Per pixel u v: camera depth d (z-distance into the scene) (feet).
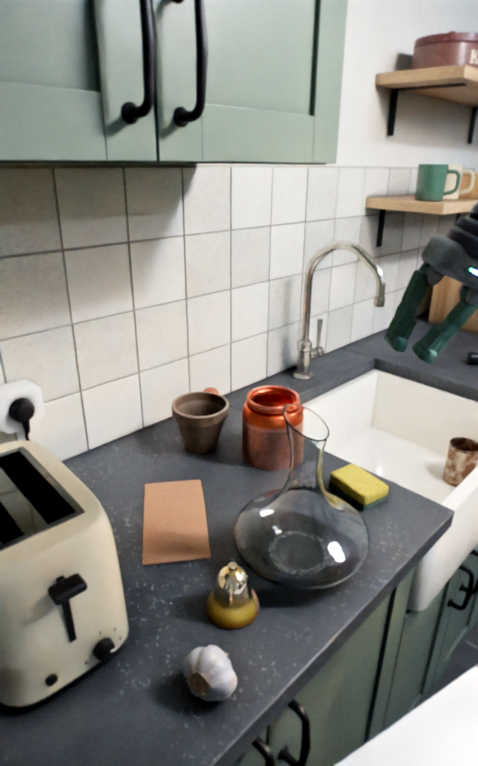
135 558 2.445
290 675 1.895
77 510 1.799
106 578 1.791
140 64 1.702
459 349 5.280
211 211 3.507
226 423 3.720
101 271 3.029
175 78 1.812
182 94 1.852
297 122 2.327
